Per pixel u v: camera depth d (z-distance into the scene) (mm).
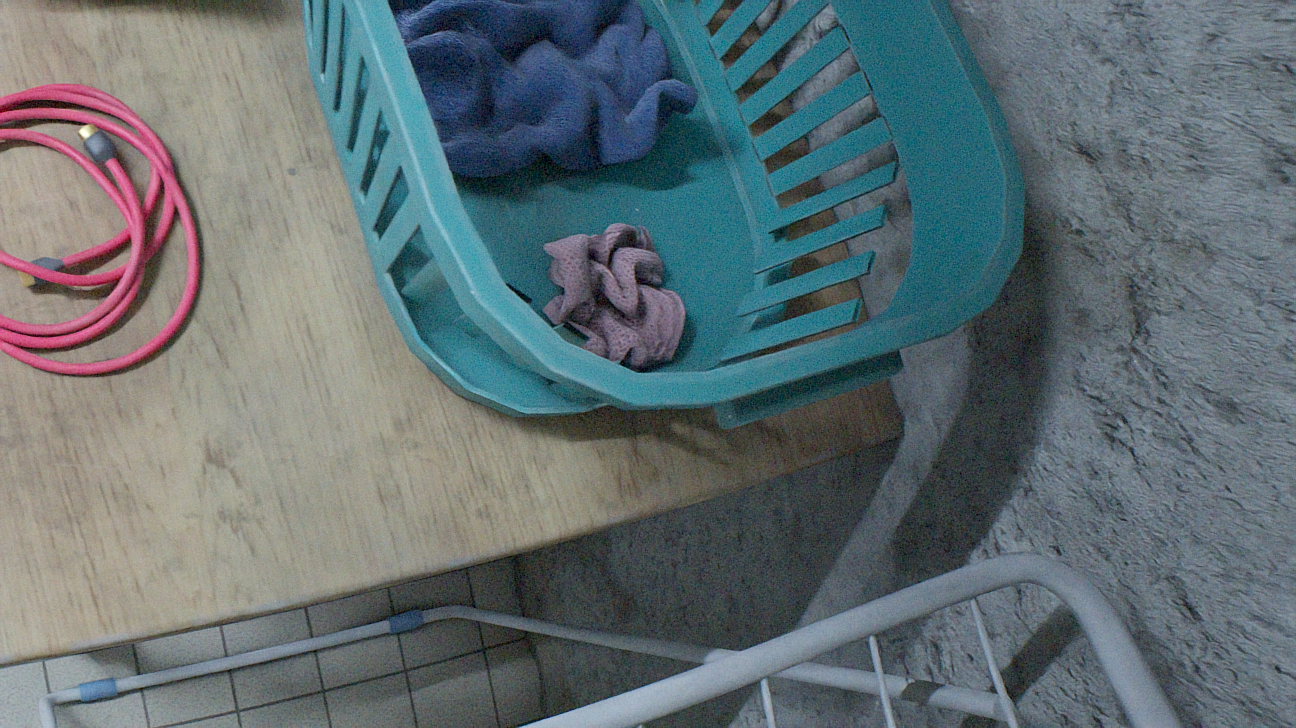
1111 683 475
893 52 541
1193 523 472
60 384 657
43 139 691
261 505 637
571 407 621
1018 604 569
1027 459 552
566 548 1236
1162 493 482
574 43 693
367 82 707
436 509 636
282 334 665
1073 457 522
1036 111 512
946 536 623
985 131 491
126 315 668
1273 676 459
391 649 1370
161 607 622
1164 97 451
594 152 681
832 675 636
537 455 644
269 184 691
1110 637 473
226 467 643
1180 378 463
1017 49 516
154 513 636
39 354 662
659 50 678
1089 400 508
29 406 653
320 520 635
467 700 1350
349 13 564
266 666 1366
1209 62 435
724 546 910
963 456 600
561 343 454
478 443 647
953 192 513
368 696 1354
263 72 713
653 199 687
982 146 493
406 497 638
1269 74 422
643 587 1067
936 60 514
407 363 660
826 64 594
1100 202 487
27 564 629
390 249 613
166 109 705
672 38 722
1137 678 466
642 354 635
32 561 629
